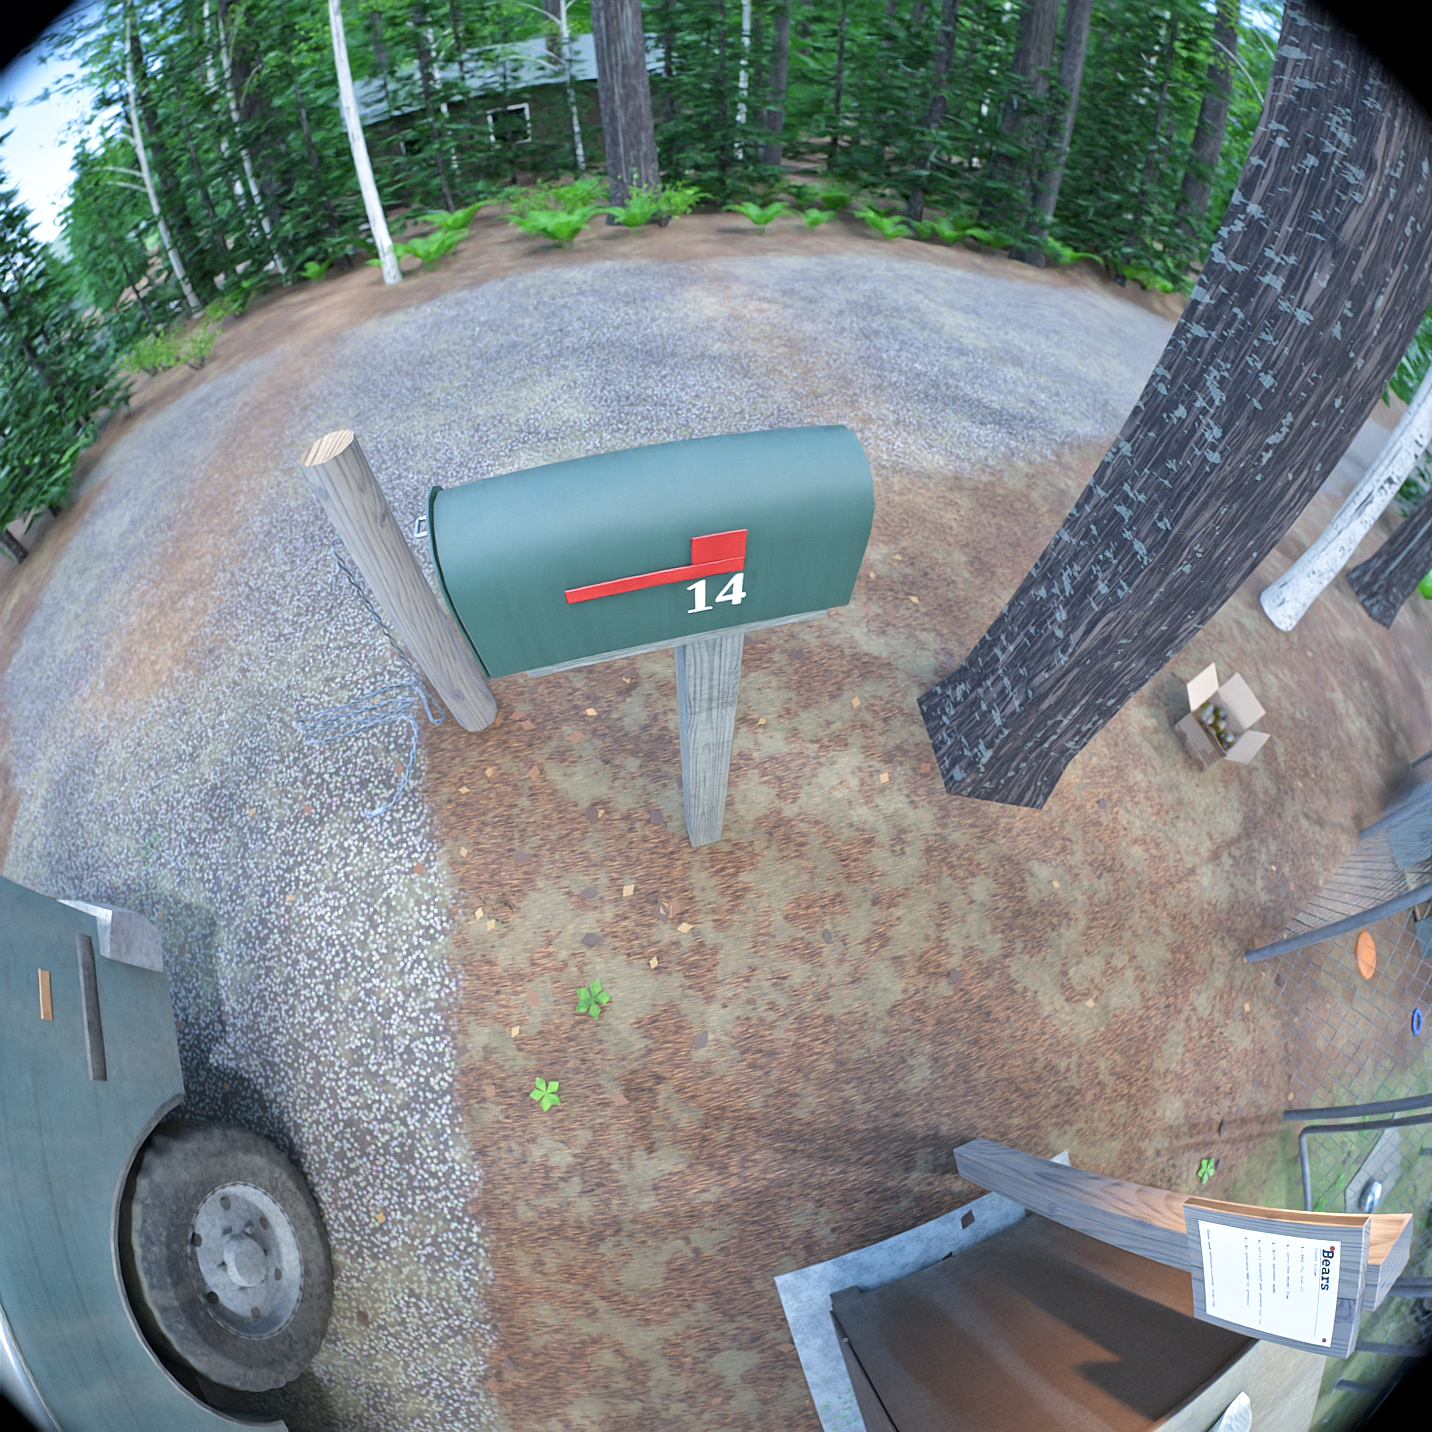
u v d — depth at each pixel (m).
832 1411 0.790
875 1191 1.164
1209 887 1.520
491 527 0.525
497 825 1.683
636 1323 0.975
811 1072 1.340
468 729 1.834
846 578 0.681
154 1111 0.671
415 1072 1.311
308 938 1.479
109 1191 0.427
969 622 2.080
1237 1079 1.159
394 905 1.549
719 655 0.831
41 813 1.610
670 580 0.598
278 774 1.757
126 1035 0.694
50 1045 0.469
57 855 1.518
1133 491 0.862
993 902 1.553
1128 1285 0.534
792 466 0.562
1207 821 1.646
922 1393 0.499
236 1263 0.639
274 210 4.718
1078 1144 1.163
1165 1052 1.262
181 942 1.422
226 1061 1.247
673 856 1.642
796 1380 0.864
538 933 1.526
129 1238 0.417
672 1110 1.294
